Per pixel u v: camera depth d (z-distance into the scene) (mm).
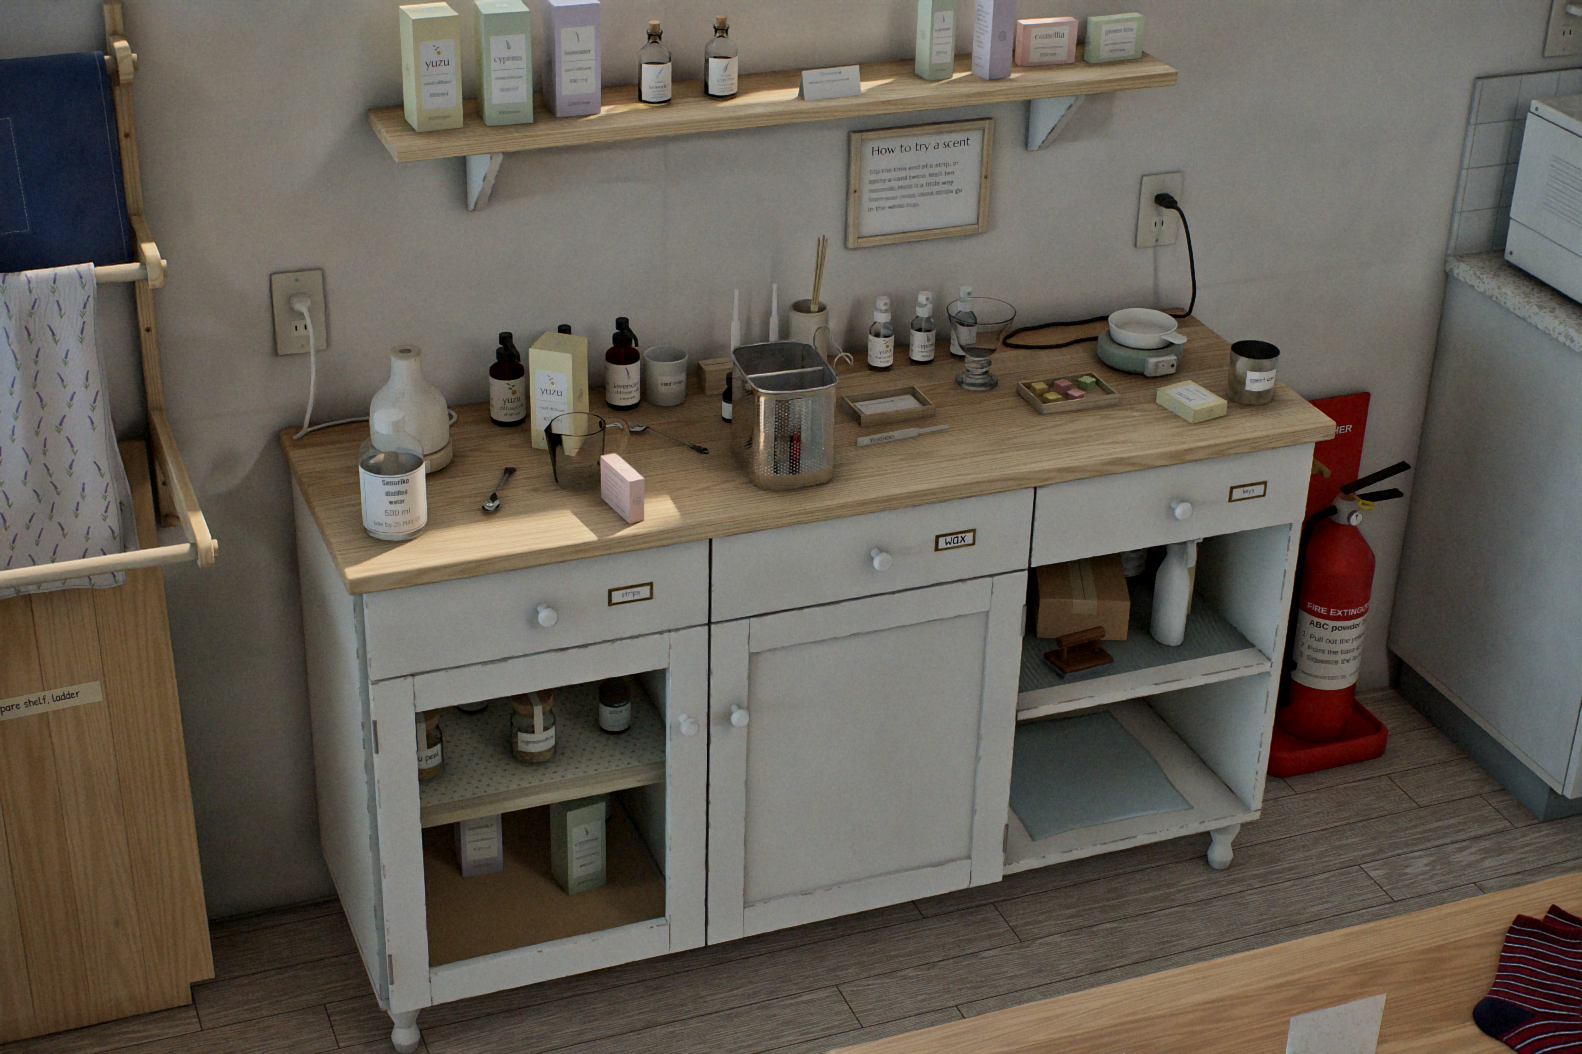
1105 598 3712
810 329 3496
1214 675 3664
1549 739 3960
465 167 3301
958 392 3538
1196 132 3716
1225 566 3785
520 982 3410
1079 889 3841
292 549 3467
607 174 3383
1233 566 3762
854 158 3502
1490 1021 2337
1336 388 4052
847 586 3308
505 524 3136
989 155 3583
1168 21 3608
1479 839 3993
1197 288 3851
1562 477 3826
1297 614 4104
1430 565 4201
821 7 3389
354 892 3437
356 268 3308
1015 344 3685
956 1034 2309
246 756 3594
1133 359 3588
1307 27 3704
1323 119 3793
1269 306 3921
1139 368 3593
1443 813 4057
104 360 3235
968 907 3791
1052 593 3721
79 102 2966
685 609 3226
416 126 3125
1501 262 3978
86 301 2999
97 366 3044
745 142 3440
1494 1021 2337
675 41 3331
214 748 3567
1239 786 3849
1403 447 4167
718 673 3293
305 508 3319
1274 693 3728
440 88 3112
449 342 3410
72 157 2994
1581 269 3776
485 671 3154
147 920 3468
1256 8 3654
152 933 3476
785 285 3570
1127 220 3742
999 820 3608
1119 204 3723
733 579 3232
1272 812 4046
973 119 3554
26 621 3285
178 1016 3508
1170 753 3969
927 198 3585
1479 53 3847
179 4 3059
